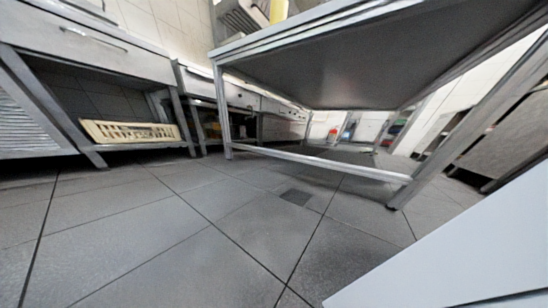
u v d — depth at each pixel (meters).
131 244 0.315
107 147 0.670
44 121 0.506
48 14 0.436
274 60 0.692
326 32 0.423
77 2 0.574
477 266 0.073
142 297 0.224
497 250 0.067
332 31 0.417
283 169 0.984
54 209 0.406
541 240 0.056
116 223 0.372
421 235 0.422
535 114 0.717
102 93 0.927
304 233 0.391
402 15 0.343
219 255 0.304
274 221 0.431
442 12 0.361
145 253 0.297
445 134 1.467
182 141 0.971
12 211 0.385
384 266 0.123
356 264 0.311
